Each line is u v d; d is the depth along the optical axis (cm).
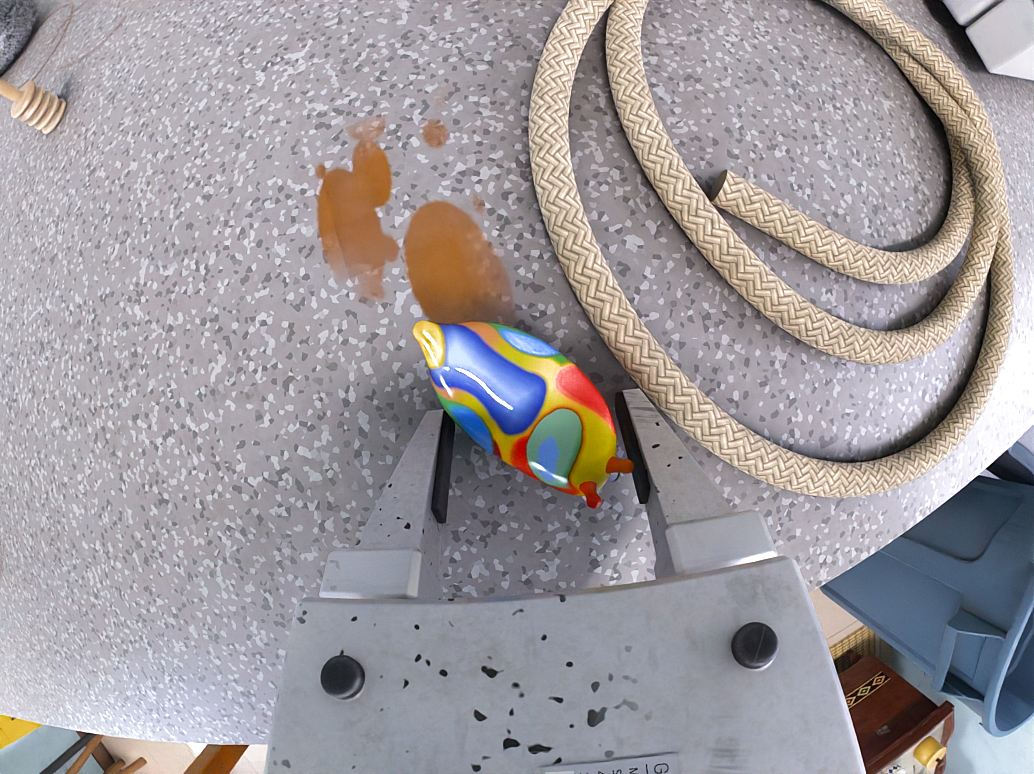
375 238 12.1
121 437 12.2
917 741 60.7
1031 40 7.3
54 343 12.0
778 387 12.5
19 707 12.6
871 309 12.5
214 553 12.4
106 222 11.9
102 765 98.3
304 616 5.4
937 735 64.0
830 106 12.2
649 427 10.2
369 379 12.3
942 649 49.2
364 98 11.9
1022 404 12.8
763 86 12.1
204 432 12.2
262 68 11.8
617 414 11.5
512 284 12.3
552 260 12.3
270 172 12.0
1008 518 50.3
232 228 12.0
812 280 12.4
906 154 12.3
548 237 12.2
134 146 11.8
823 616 107.4
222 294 12.1
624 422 10.6
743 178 12.2
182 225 12.0
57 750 81.5
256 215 12.0
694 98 12.1
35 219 11.7
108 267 11.9
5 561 12.2
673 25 12.0
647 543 12.6
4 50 9.4
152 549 12.3
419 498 9.1
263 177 12.0
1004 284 11.6
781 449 11.6
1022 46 8.0
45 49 11.2
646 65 12.1
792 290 11.4
